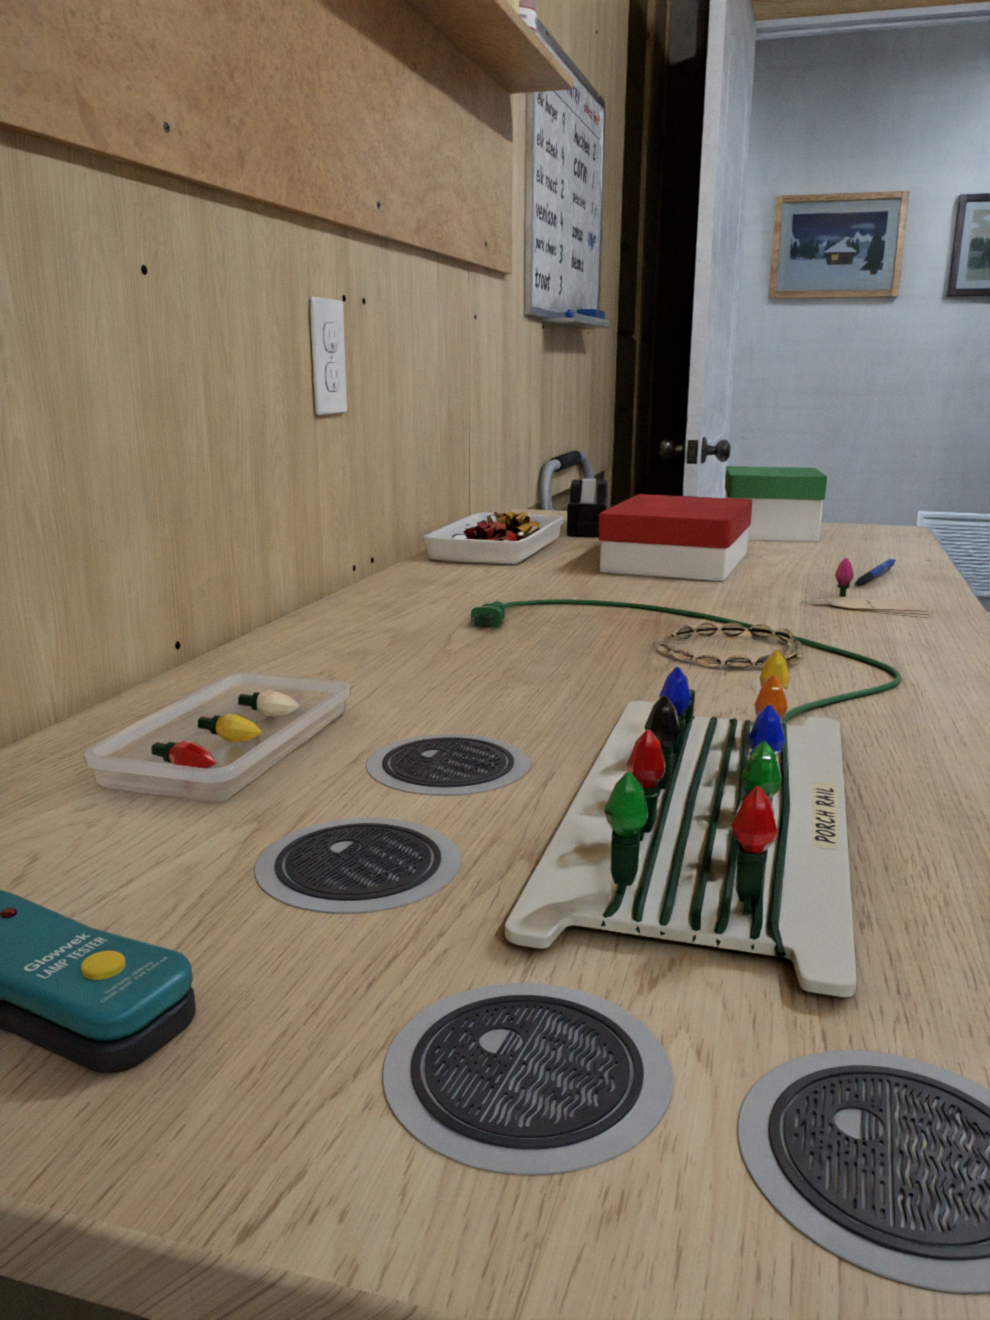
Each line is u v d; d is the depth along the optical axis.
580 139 2.011
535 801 0.577
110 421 0.749
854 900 0.472
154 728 0.690
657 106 2.987
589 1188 0.306
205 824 0.547
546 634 0.934
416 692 0.768
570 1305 0.268
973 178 4.093
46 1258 0.301
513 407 1.752
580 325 2.078
